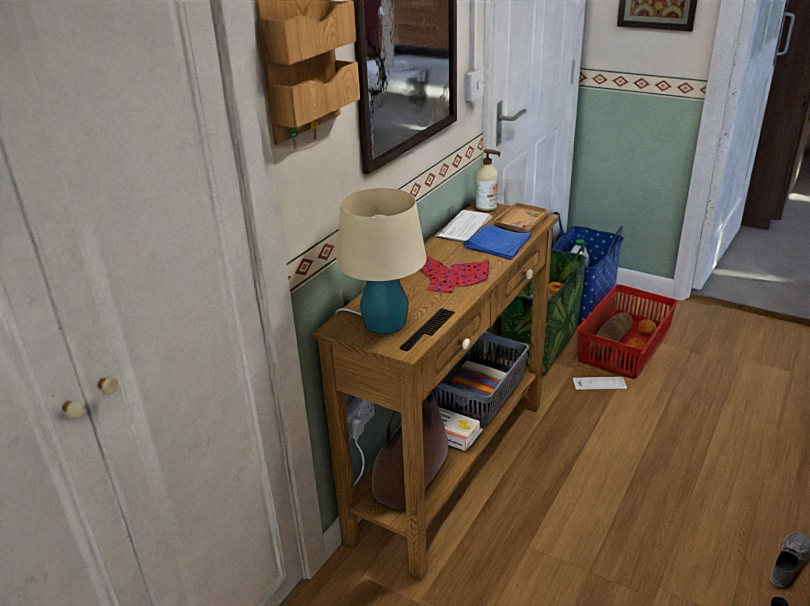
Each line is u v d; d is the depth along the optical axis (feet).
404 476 6.488
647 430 8.852
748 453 8.453
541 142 9.908
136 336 4.590
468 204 8.386
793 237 13.033
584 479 8.201
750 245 12.832
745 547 7.322
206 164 4.774
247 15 4.677
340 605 6.928
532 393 9.095
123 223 4.298
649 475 8.216
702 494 7.944
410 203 5.862
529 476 8.273
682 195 10.631
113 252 4.286
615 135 10.734
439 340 6.030
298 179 5.605
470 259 7.165
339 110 5.800
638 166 10.770
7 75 3.501
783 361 9.927
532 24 8.737
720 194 10.811
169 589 5.446
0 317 3.804
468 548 7.443
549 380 9.763
